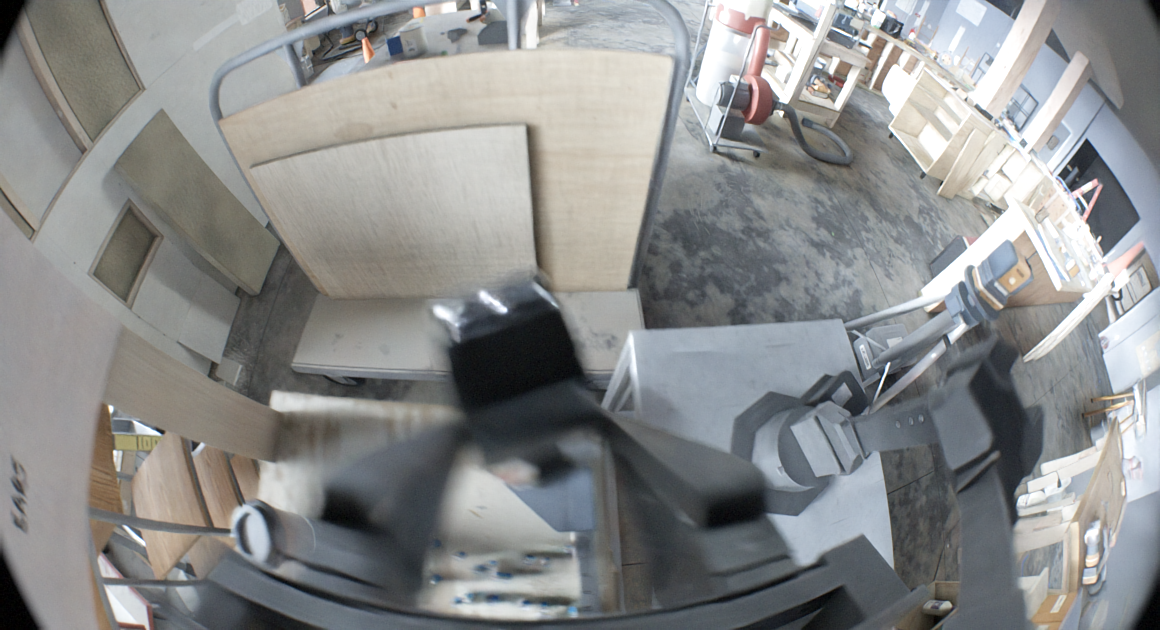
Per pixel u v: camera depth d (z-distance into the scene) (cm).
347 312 109.0
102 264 50.4
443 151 71.6
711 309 154.8
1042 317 177.9
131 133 52.9
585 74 62.0
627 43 308.3
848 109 297.5
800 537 43.0
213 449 80.6
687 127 227.8
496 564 37.8
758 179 205.1
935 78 191.6
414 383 130.0
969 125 174.9
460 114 66.7
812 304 159.9
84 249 38.2
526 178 79.9
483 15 135.0
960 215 231.3
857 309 160.5
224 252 117.3
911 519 103.6
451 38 122.5
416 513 8.8
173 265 93.3
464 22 135.6
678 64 61.9
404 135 66.9
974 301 47.3
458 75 59.5
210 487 73.0
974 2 311.1
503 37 115.2
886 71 331.1
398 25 354.5
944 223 217.0
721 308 155.4
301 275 151.1
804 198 201.2
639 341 59.2
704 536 6.2
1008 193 249.5
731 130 204.5
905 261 183.9
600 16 358.4
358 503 5.5
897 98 299.8
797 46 278.1
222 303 126.9
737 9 158.6
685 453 8.7
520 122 69.9
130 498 59.8
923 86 218.0
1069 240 98.4
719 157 212.6
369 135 66.8
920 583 85.5
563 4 384.6
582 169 81.0
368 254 95.0
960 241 150.3
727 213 186.3
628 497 10.5
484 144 71.5
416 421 46.9
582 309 115.3
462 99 63.9
